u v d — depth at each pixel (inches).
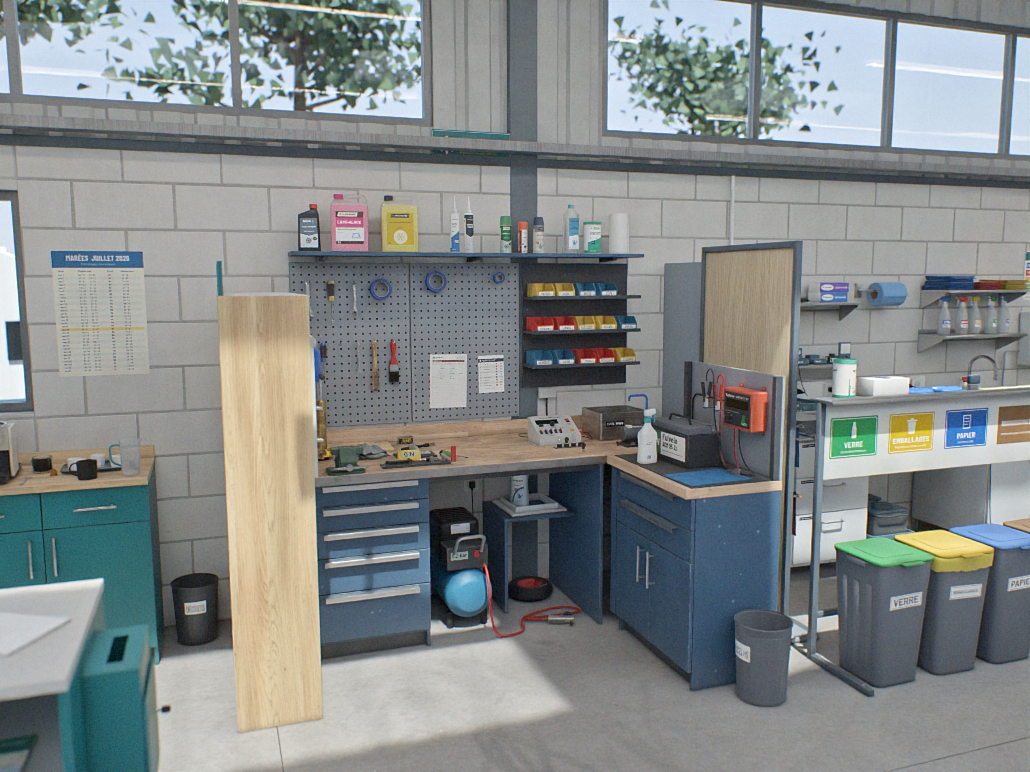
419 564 161.10
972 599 150.62
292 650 134.40
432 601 187.32
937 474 226.04
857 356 224.03
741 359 171.81
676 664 153.02
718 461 158.02
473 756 126.30
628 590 165.59
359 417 181.27
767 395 148.85
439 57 180.71
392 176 178.46
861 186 218.19
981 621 156.96
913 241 225.80
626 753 126.96
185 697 144.49
